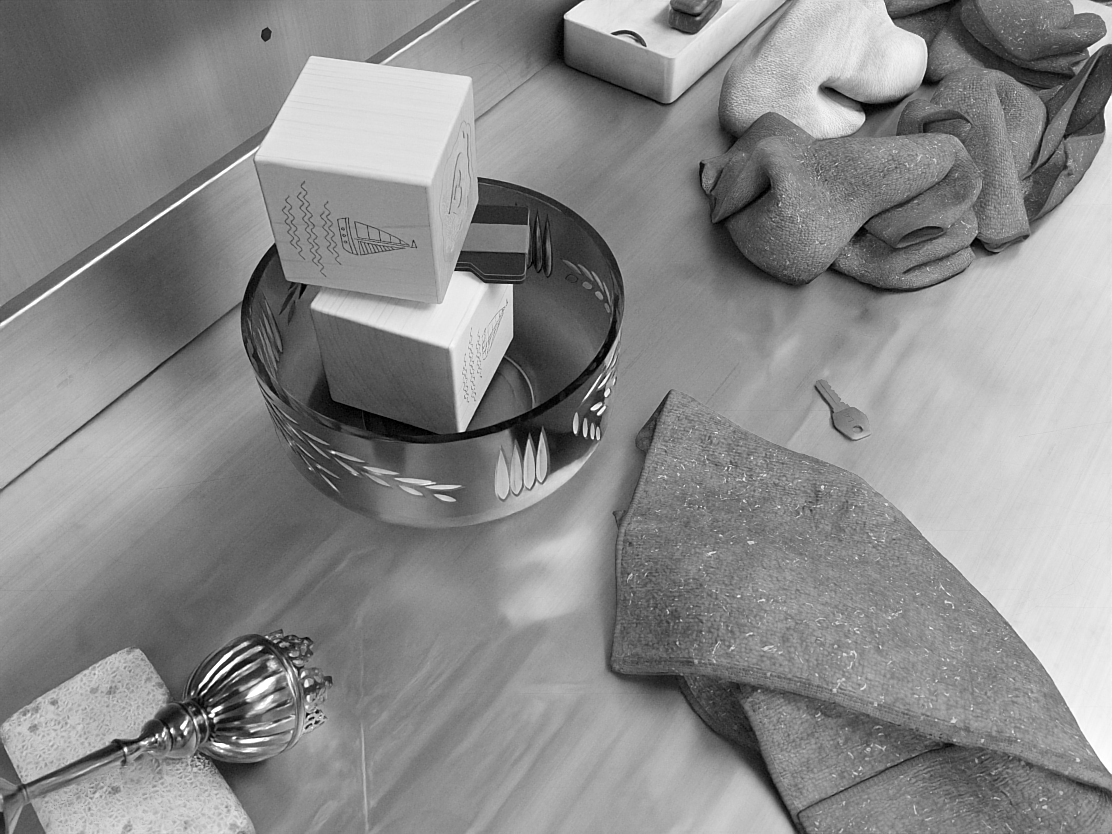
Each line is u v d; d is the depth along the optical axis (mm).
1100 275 733
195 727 456
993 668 503
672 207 780
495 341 636
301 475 624
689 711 529
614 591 573
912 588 533
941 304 715
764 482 592
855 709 484
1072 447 636
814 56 789
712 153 822
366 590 574
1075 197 788
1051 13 825
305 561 586
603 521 603
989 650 511
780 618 509
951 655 508
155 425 648
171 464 629
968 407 656
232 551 590
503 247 591
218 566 584
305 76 542
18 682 539
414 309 573
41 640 555
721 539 546
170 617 563
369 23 715
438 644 553
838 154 711
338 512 607
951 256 728
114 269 611
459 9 769
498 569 582
